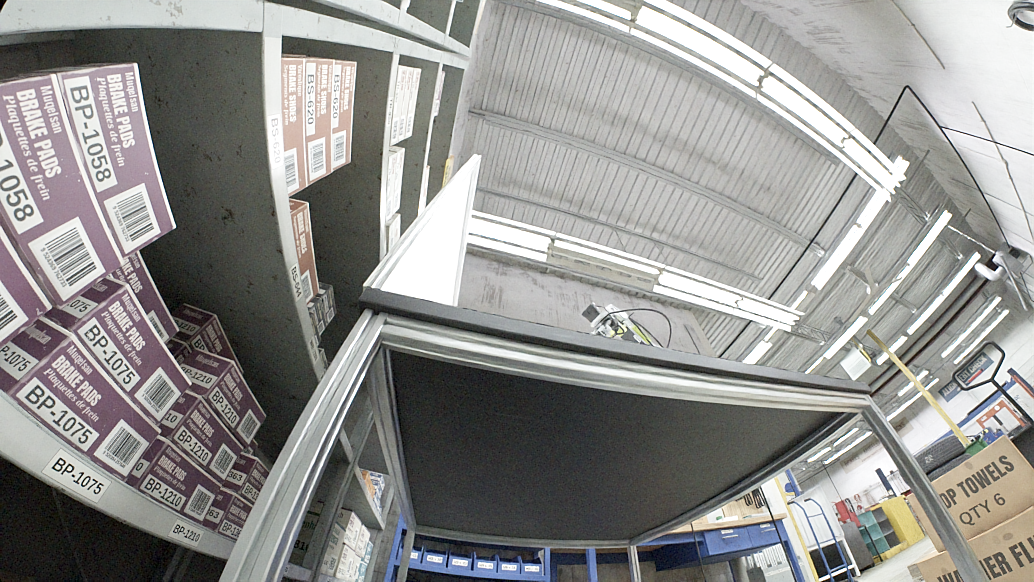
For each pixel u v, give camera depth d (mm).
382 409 434
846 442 8949
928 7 997
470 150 3856
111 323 171
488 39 3003
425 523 988
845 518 4027
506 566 1560
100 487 131
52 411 108
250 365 577
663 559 1819
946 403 6271
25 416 79
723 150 3711
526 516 850
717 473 664
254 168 318
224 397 344
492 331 359
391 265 407
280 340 517
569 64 3189
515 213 4366
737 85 1978
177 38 206
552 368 352
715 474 668
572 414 467
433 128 1273
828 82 2916
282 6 232
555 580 1700
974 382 5494
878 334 5886
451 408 463
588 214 4374
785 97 2019
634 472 624
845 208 4001
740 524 1648
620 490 699
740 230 4438
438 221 687
